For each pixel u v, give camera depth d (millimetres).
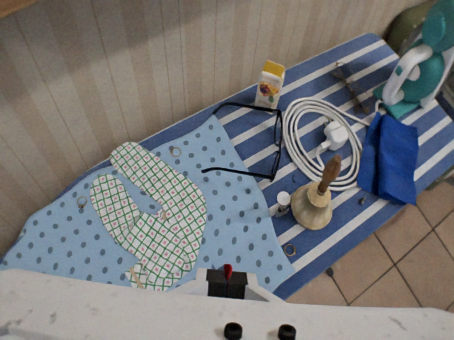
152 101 693
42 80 505
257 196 655
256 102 728
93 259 585
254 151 698
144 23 542
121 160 666
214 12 608
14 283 117
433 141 741
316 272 602
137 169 660
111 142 712
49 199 724
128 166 661
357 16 879
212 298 130
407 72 653
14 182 623
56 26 454
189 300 125
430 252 1564
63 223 608
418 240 1587
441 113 779
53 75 511
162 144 690
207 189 655
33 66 477
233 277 171
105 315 109
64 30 467
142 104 682
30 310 103
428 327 119
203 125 713
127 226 606
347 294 1463
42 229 599
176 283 578
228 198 650
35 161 619
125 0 490
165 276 570
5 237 724
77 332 98
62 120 589
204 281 163
